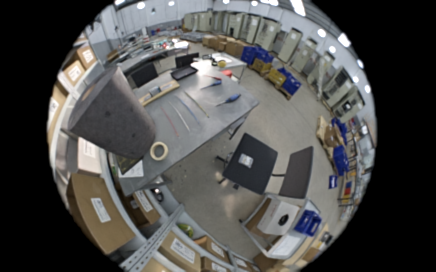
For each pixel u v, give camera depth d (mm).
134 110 296
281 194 439
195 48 3112
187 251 328
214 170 1226
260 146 760
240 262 381
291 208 601
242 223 814
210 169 1229
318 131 1681
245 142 767
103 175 282
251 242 713
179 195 1042
